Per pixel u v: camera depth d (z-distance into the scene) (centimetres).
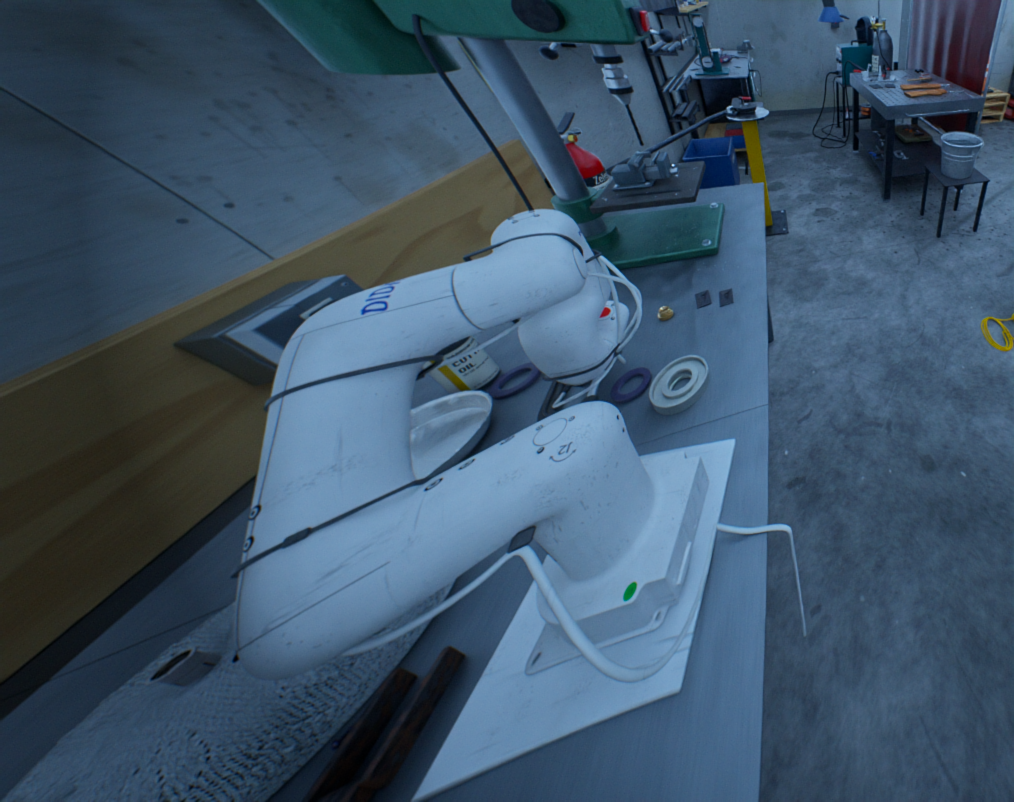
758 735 42.2
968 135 244.5
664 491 49.9
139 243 59.8
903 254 238.0
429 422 67.1
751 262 99.6
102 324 57.5
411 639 49.1
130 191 59.9
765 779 94.7
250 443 64.7
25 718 51.3
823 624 108.6
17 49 56.9
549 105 134.1
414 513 33.4
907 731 98.1
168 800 41.2
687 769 41.4
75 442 55.0
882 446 141.1
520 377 73.5
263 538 31.9
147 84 62.7
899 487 131.1
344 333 37.1
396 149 85.6
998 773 95.5
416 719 44.4
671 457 52.9
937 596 112.4
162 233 61.2
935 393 158.1
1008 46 537.9
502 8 70.9
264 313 62.9
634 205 90.8
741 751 41.7
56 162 56.8
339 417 35.1
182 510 60.6
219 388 62.5
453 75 101.0
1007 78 564.7
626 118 195.0
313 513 32.6
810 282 215.3
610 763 42.1
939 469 135.6
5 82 55.9
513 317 43.2
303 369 35.7
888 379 163.0
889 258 234.4
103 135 59.4
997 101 478.6
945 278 218.5
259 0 68.4
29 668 54.0
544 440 36.5
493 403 69.9
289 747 44.1
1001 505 128.4
